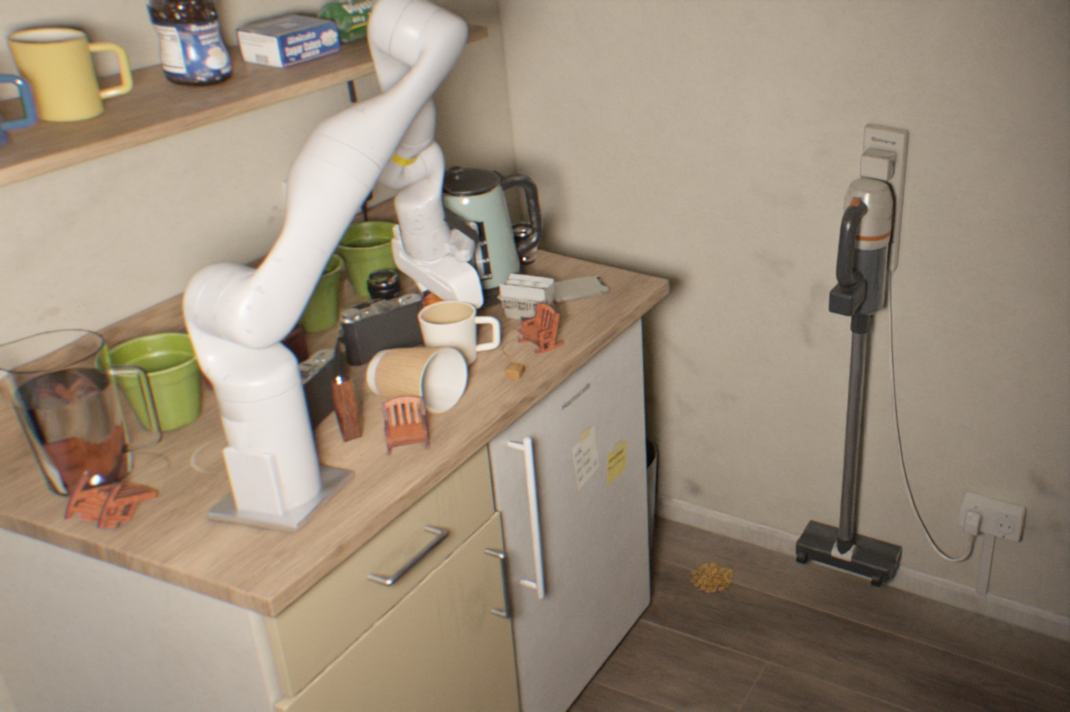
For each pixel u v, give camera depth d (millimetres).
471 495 1689
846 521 2472
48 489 1467
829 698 2323
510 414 1693
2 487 1467
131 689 1522
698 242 2420
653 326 2570
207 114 1493
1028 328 2219
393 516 1486
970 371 2312
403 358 1636
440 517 1628
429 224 1764
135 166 1654
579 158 2436
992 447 2375
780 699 2313
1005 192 2109
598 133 2389
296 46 1688
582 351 1856
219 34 1587
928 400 2382
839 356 2417
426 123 1603
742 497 2704
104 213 1626
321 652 1455
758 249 2371
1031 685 2390
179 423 1591
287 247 1316
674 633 2460
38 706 1631
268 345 1322
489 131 2394
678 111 2293
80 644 1515
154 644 1452
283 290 1315
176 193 1724
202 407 1646
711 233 2397
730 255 2404
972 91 2046
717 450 2666
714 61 2213
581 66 2331
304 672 1434
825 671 2387
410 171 1692
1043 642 2505
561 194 2497
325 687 1479
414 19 1424
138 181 1663
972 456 2404
